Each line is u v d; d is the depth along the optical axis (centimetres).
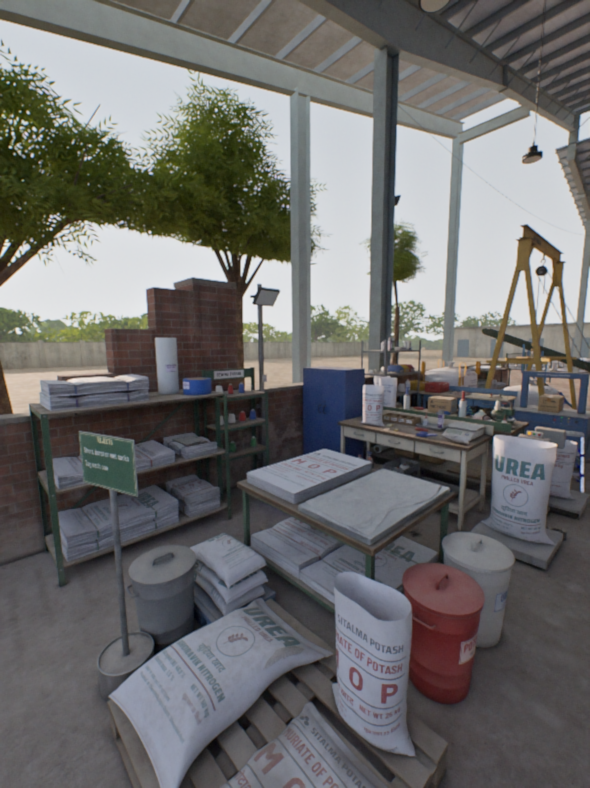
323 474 275.0
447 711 176.0
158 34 614.4
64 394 270.4
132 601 253.5
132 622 234.2
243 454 419.2
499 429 390.5
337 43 789.3
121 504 331.1
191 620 219.5
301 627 210.9
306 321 914.7
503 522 312.1
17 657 208.5
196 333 421.9
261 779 128.4
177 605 206.2
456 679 176.2
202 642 175.4
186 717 143.0
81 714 175.9
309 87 848.0
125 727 156.3
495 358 636.1
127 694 162.8
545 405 530.2
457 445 336.8
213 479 431.6
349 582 165.8
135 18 588.5
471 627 172.0
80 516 309.7
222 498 404.0
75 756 157.9
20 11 493.4
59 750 160.3
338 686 157.9
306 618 236.6
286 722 159.9
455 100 1193.5
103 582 274.2
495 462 317.8
